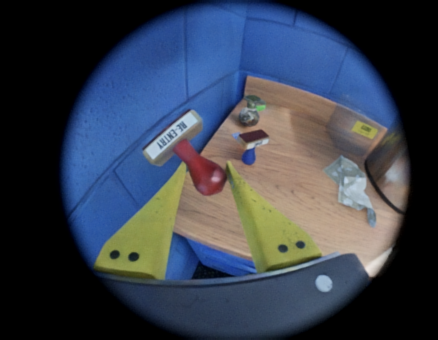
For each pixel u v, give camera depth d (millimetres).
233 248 221
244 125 431
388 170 288
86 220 133
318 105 518
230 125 437
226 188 293
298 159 373
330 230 251
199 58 264
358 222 265
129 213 217
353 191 315
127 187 201
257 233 65
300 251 54
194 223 240
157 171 271
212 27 249
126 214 209
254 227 69
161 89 205
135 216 66
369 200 291
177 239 466
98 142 133
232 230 240
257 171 330
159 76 188
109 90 122
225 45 344
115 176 172
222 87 446
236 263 452
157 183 281
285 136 433
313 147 417
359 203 282
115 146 160
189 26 189
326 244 233
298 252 54
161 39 155
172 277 501
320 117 549
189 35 202
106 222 168
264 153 371
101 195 154
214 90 398
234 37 373
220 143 378
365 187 337
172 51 187
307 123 513
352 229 254
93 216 144
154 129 226
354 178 319
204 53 272
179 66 220
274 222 71
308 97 512
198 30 215
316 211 278
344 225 260
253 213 78
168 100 233
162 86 204
